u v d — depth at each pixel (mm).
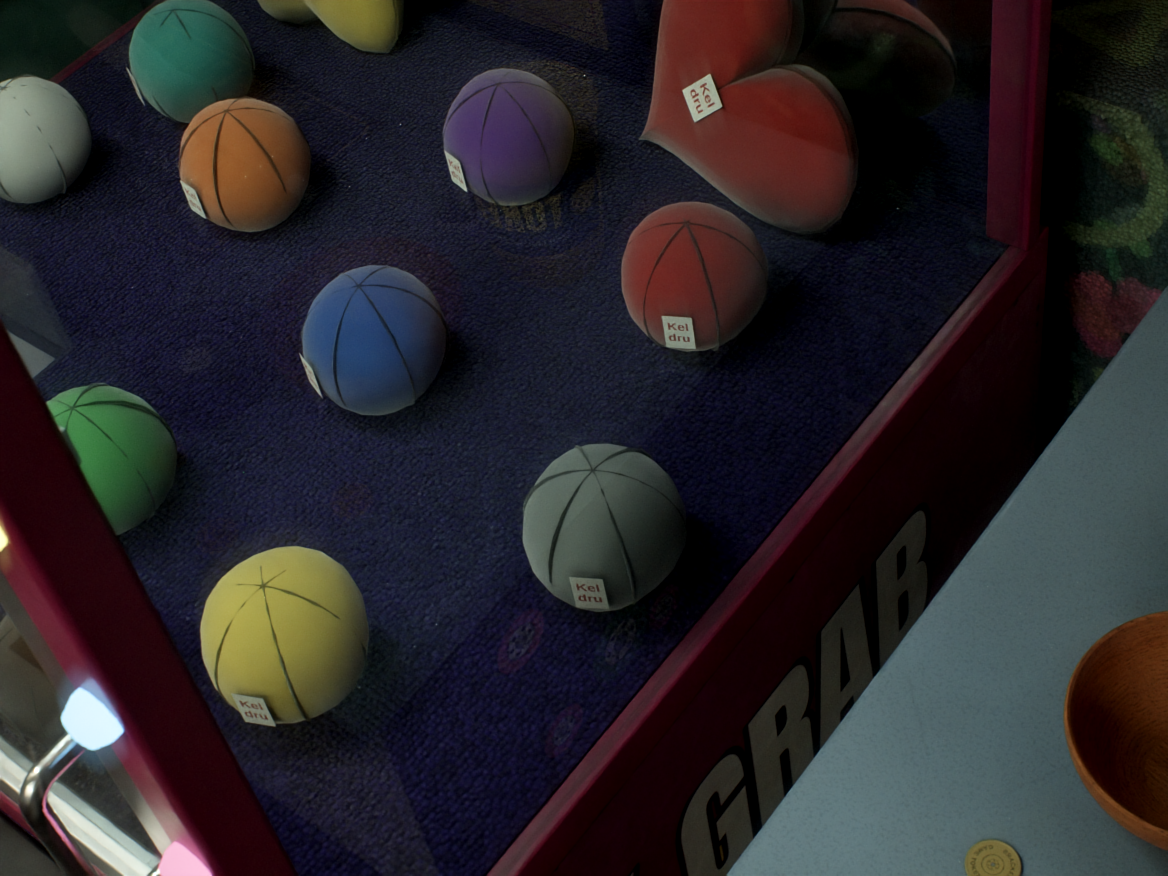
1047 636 876
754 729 1054
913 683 870
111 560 561
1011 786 824
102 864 854
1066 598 890
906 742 848
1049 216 1240
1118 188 1182
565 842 906
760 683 1034
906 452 1080
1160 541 905
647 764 950
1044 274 1157
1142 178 1164
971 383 1124
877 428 1037
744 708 1029
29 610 573
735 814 1083
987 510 1249
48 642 587
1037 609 888
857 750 849
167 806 643
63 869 666
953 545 1219
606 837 943
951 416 1118
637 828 972
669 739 960
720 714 1004
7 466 511
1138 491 928
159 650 596
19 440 511
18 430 510
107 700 589
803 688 1093
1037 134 1053
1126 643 816
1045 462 950
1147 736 819
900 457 1075
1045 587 896
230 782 656
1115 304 1255
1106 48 1177
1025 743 838
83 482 539
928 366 1064
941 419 1106
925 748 844
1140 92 1144
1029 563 907
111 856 849
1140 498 925
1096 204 1204
